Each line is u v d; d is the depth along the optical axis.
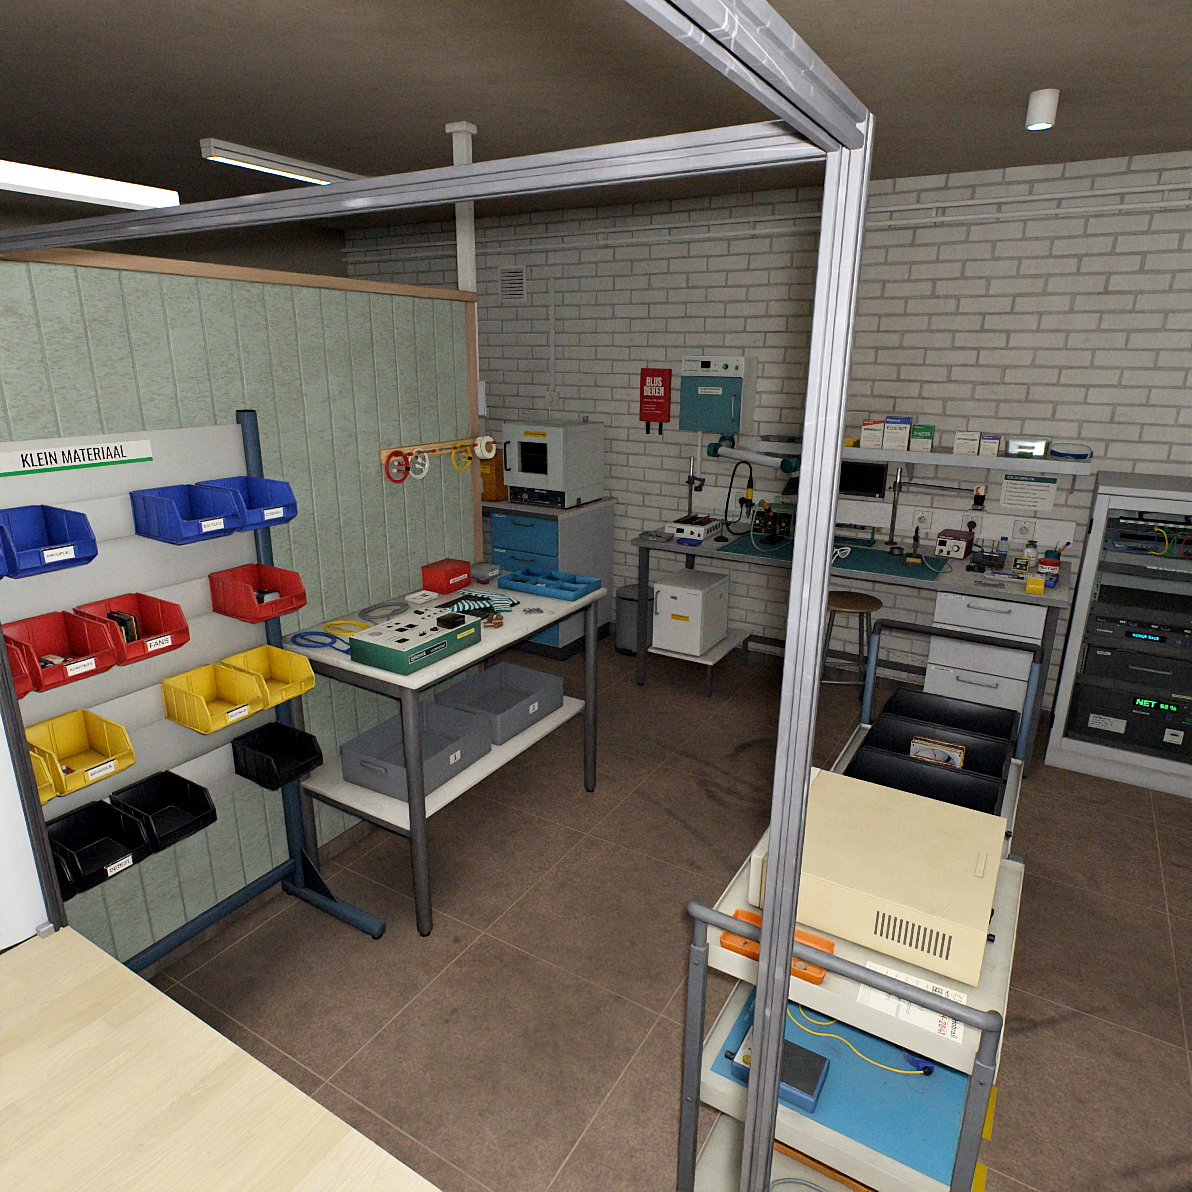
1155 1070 1.957
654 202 4.174
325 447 2.450
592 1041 2.023
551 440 4.228
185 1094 1.048
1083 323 3.352
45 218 3.816
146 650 1.742
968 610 3.232
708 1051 1.453
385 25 1.955
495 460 4.478
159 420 1.995
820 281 0.446
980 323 3.546
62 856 1.742
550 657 4.551
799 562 0.493
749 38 0.281
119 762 1.734
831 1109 1.342
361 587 2.671
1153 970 2.277
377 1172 0.951
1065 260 3.329
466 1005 2.130
